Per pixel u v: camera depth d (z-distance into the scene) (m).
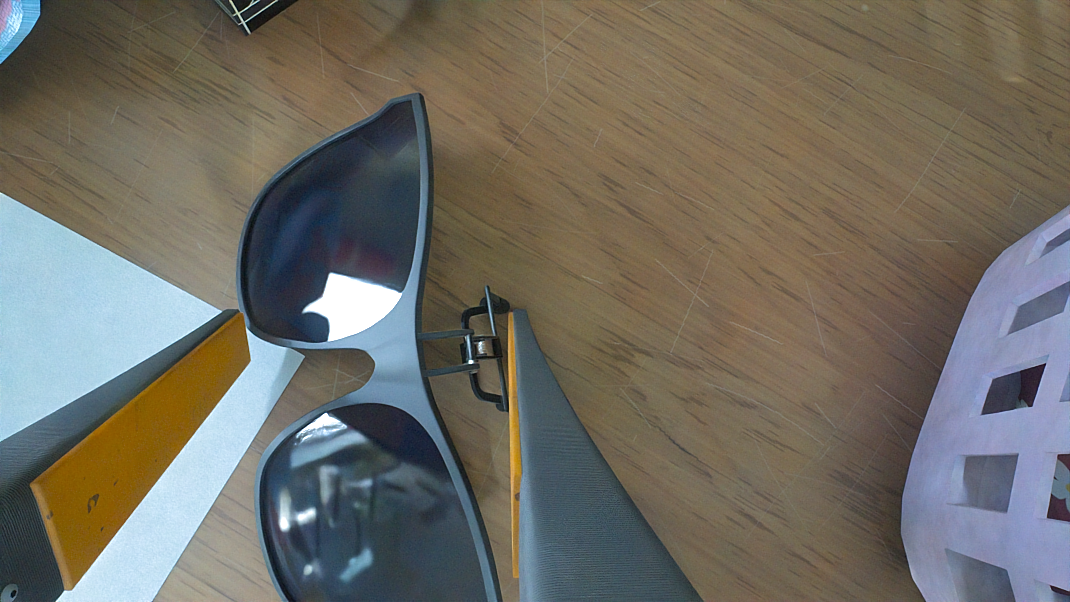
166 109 0.181
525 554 0.076
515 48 0.197
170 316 0.168
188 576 0.155
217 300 0.170
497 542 0.164
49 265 0.167
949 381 0.173
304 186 0.165
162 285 0.169
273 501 0.152
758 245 0.190
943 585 0.150
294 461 0.149
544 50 0.198
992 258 0.198
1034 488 0.118
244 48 0.187
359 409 0.142
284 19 0.191
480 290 0.178
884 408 0.183
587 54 0.199
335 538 0.144
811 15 0.211
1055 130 0.211
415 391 0.138
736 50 0.205
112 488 0.102
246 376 0.166
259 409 0.165
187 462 0.160
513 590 0.162
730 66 0.203
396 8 0.195
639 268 0.185
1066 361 0.126
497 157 0.188
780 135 0.200
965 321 0.182
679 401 0.177
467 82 0.192
